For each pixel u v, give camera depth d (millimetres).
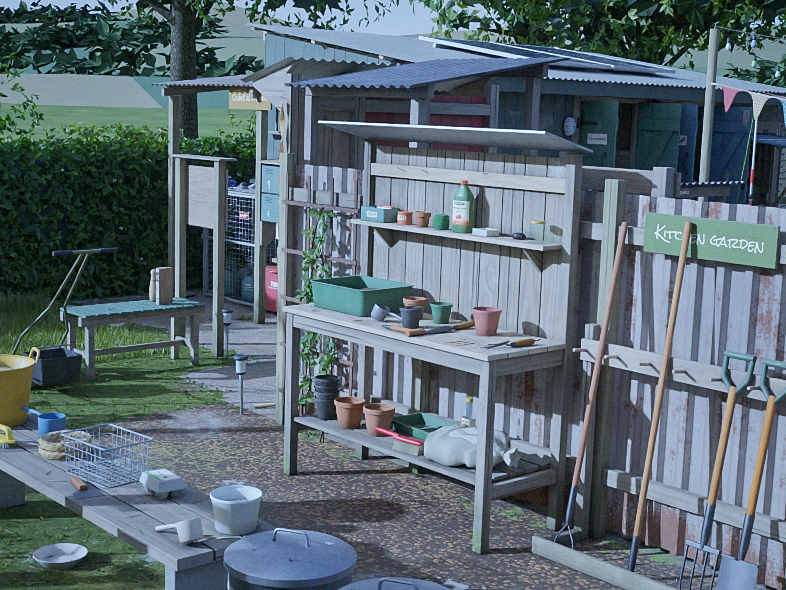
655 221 4832
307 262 6465
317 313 5689
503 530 5281
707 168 9208
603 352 4945
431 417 5828
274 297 10475
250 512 3875
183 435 6622
